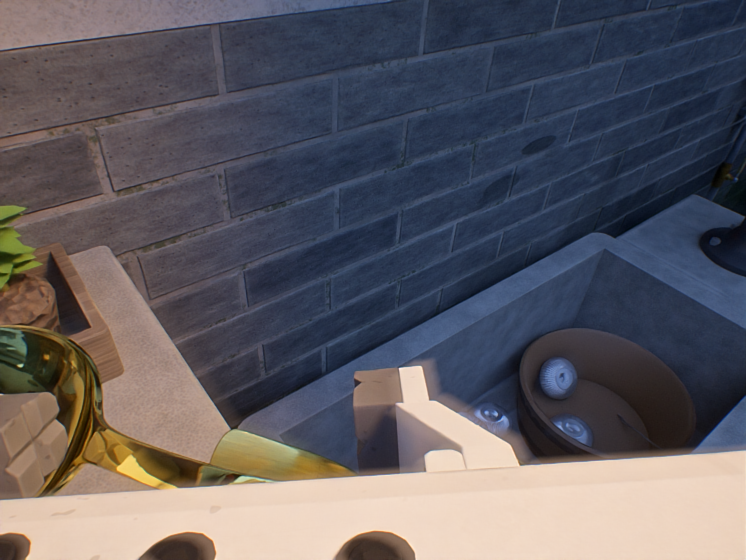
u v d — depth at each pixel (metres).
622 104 1.001
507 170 0.879
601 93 0.932
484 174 0.847
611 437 1.068
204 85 0.488
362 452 0.104
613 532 0.056
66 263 0.400
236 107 0.519
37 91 0.409
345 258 0.743
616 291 1.139
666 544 0.054
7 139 0.417
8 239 0.331
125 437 0.109
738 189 1.852
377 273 0.809
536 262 1.146
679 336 1.062
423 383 0.107
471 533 0.057
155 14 0.431
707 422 1.082
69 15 0.396
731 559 0.052
